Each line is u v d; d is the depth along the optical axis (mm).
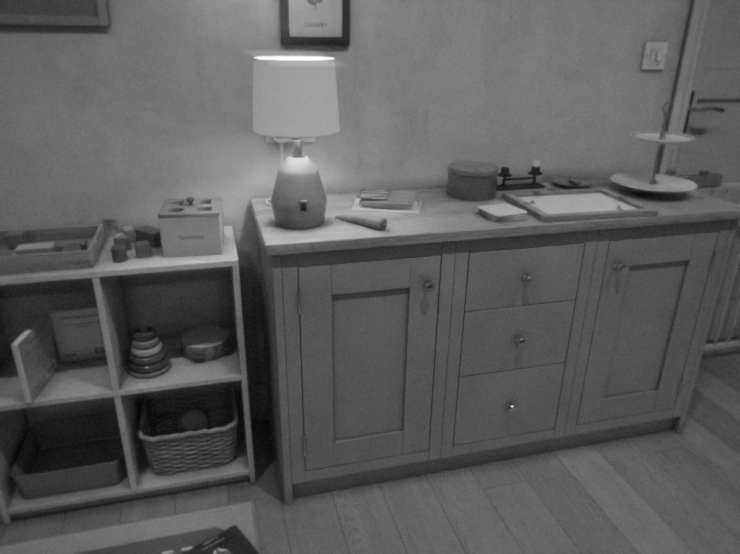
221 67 1610
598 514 1672
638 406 1920
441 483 1780
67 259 1410
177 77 1591
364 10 1651
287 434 1601
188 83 1604
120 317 1669
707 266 1767
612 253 1656
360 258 1458
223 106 1650
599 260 1653
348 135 1773
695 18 1905
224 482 1768
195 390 1895
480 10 1734
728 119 2219
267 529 1607
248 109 1670
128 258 1496
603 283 1688
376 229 1482
